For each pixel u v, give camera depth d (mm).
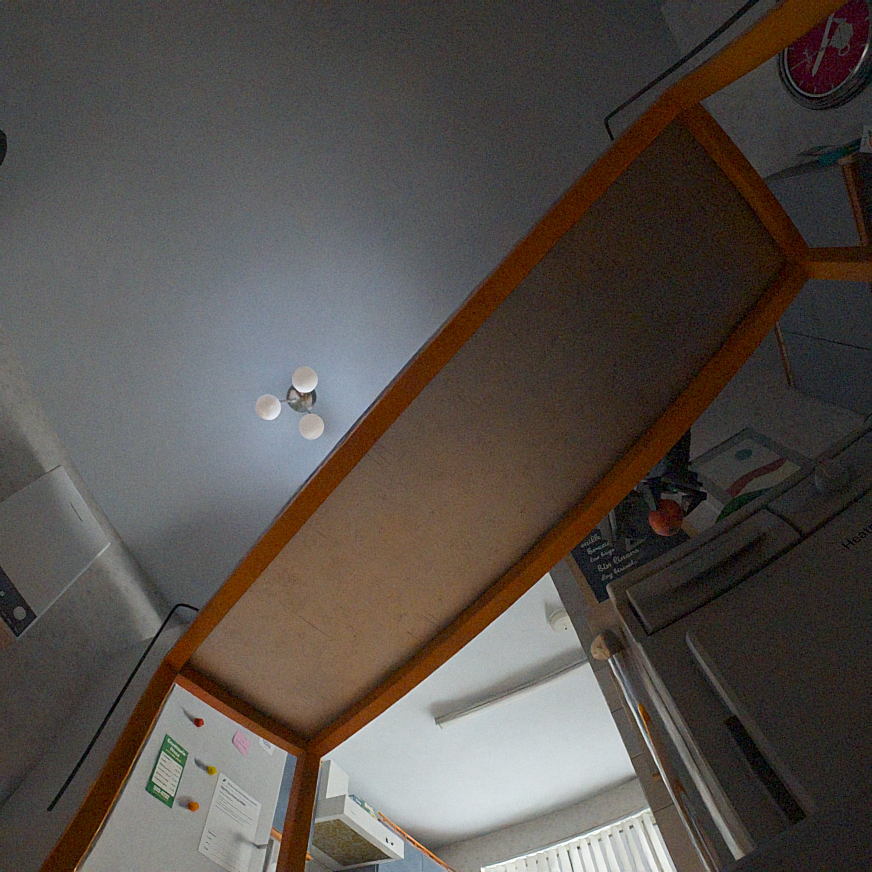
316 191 1875
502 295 588
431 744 2760
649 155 563
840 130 1222
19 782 1172
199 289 1974
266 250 1939
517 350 640
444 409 660
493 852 2957
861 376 1329
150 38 1609
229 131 1777
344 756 2788
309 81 1727
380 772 2843
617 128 1804
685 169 568
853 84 1092
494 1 1623
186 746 1245
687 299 621
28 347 2003
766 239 594
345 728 787
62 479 1730
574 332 634
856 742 275
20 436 1876
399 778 2866
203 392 2105
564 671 2552
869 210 1037
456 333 600
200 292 1978
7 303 1930
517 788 2942
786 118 1389
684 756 497
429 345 604
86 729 1290
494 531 714
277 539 675
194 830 1059
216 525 2293
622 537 1655
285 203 1885
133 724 600
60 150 1732
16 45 1584
